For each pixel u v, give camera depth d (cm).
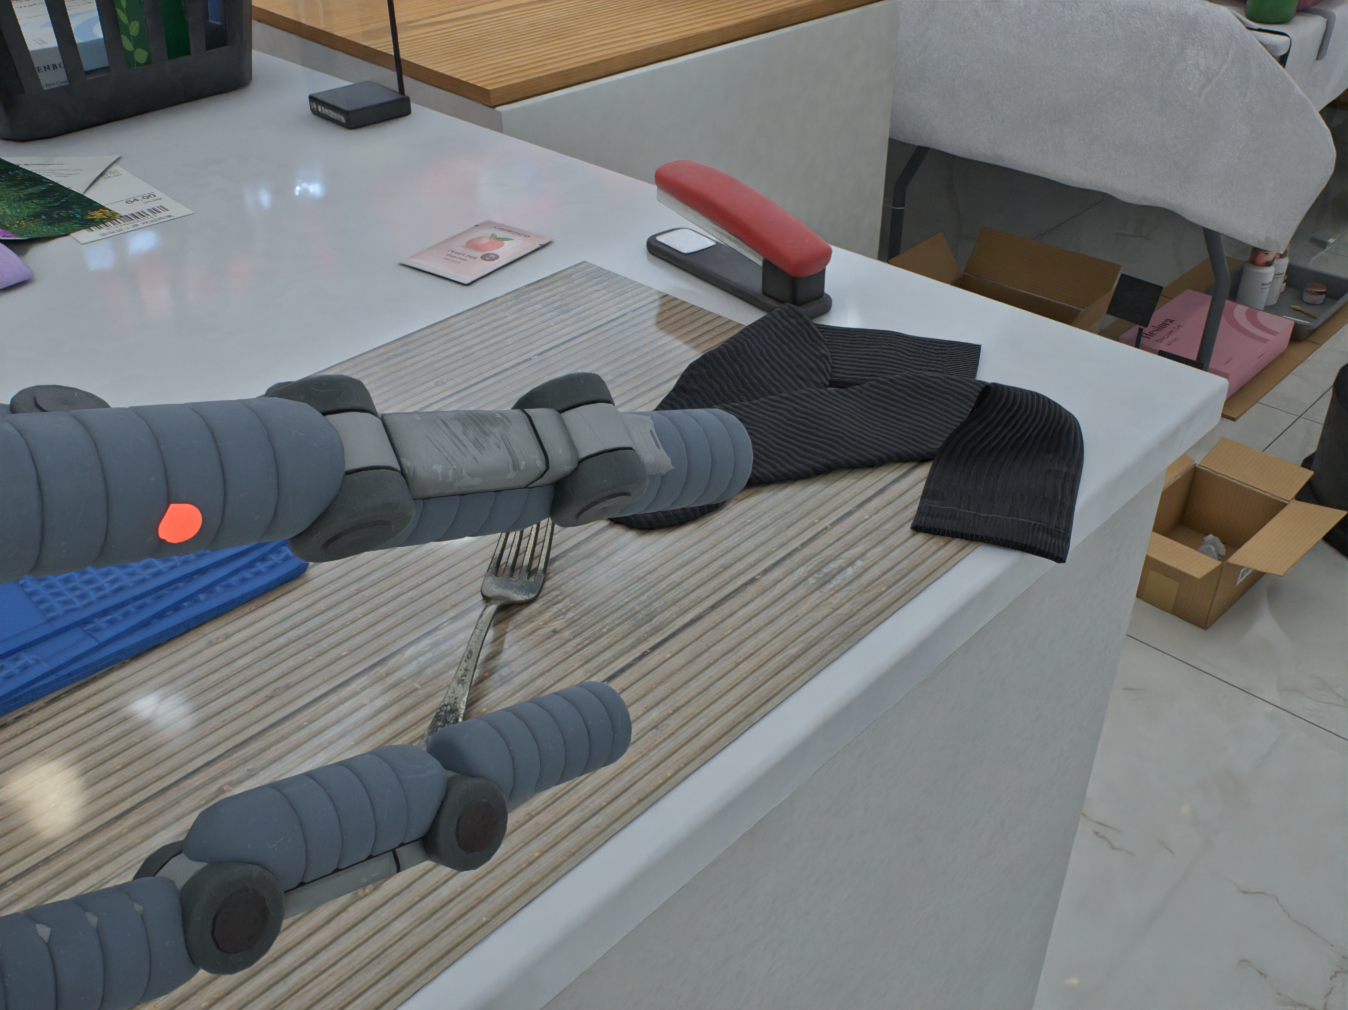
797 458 62.7
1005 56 203.9
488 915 41.3
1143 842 158.2
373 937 40.7
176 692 50.1
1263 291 267.8
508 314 77.0
